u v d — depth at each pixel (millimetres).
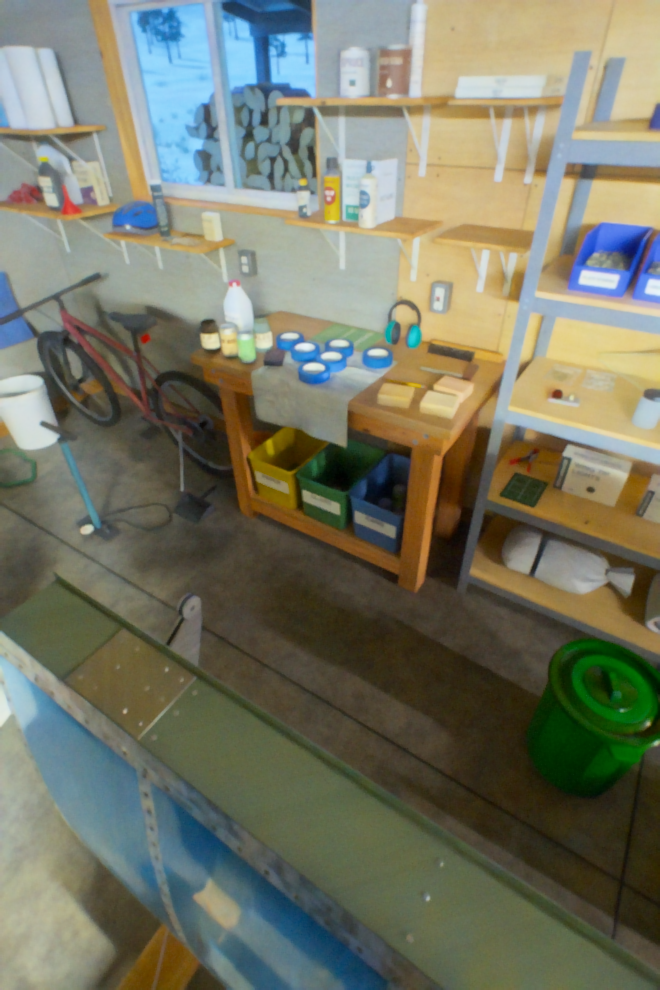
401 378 1874
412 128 1637
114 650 571
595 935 369
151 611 2169
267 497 2491
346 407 1753
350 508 2267
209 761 477
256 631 2082
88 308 3367
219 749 485
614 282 1331
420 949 371
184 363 3127
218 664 1964
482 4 1467
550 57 1449
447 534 2466
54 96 2340
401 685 1885
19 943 1327
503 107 1570
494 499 1857
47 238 3112
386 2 1587
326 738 1735
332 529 2322
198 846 477
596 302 1330
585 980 357
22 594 2252
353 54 1561
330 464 2492
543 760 1581
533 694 1850
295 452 2704
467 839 1497
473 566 2159
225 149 2288
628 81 1389
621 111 1429
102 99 2383
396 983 367
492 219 1757
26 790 1618
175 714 512
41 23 2337
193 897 548
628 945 1308
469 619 2114
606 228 1494
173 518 2640
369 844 423
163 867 565
